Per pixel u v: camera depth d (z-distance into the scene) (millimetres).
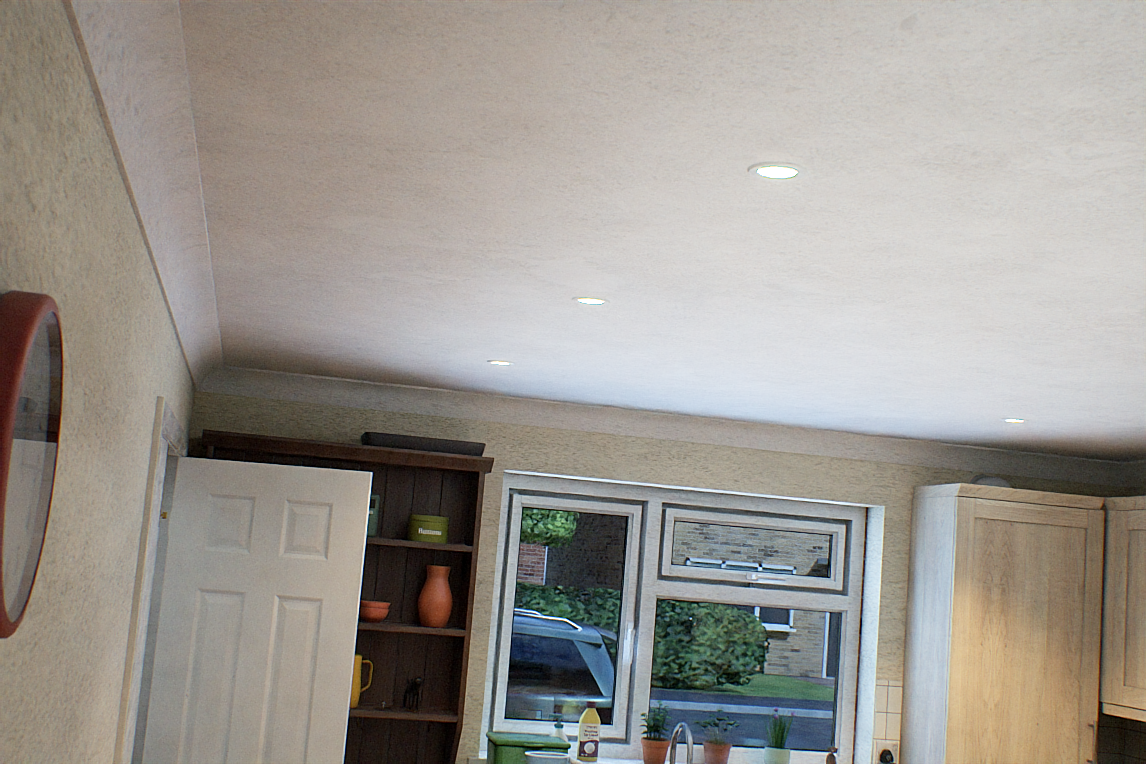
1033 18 1452
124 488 2646
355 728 4967
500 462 5211
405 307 3471
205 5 1604
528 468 5231
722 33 1560
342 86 1846
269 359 4678
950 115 1764
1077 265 2482
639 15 1529
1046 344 3257
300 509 4377
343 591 4337
